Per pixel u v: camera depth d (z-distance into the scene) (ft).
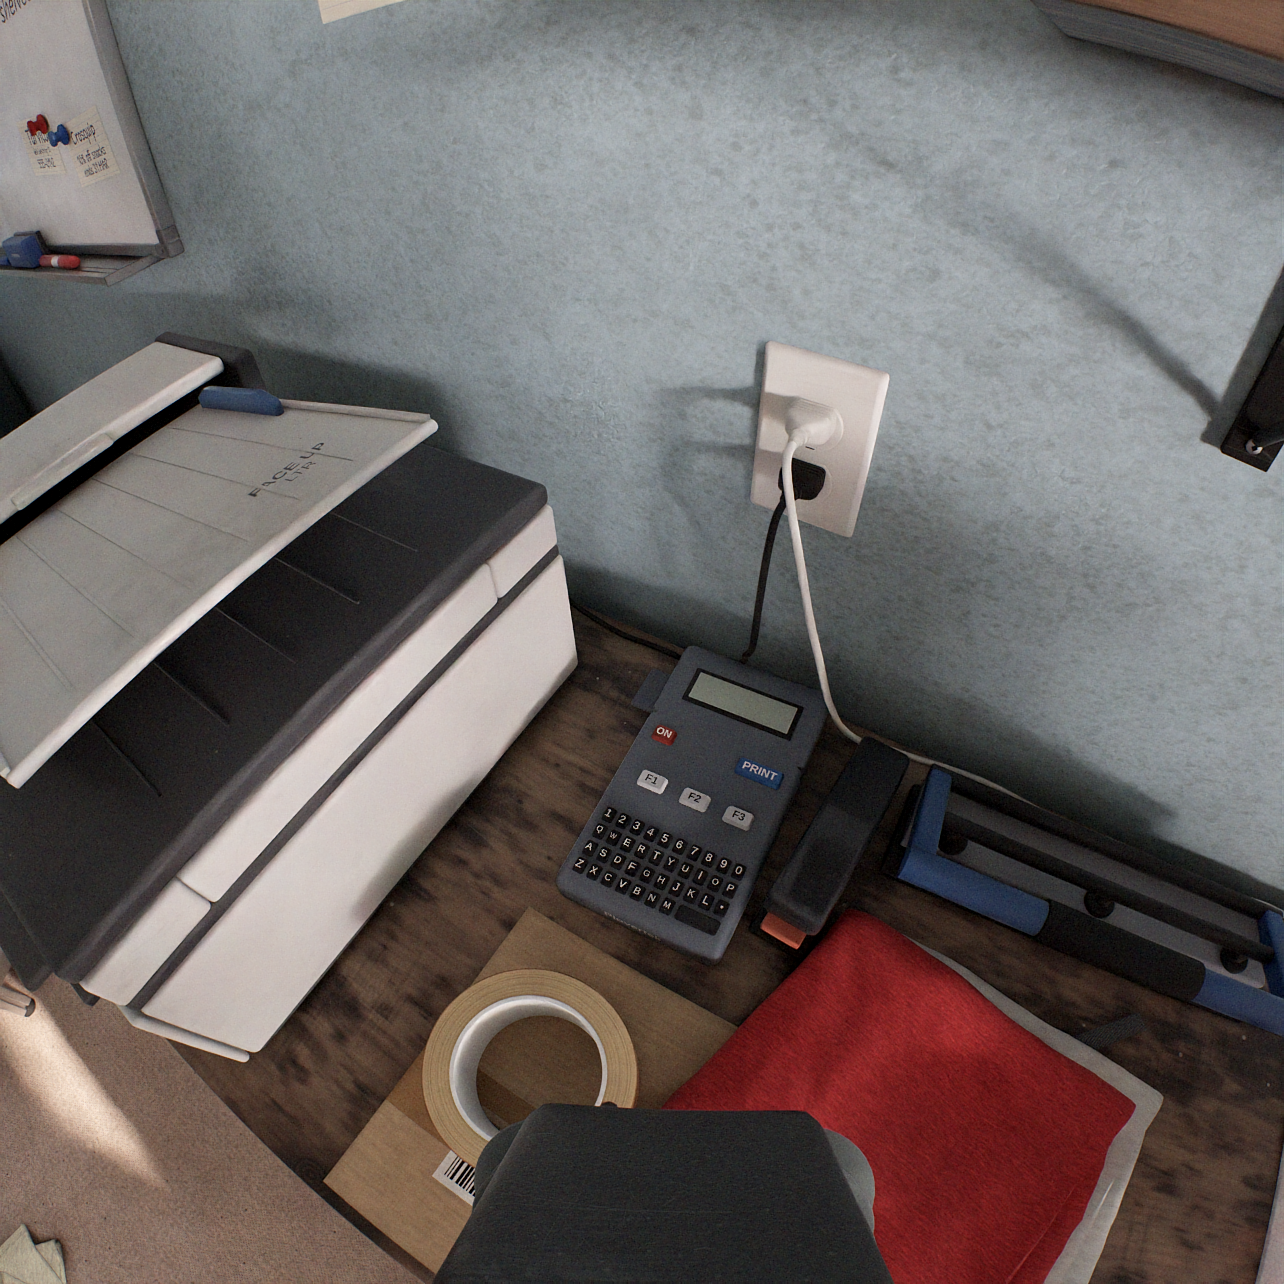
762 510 1.455
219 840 0.894
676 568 1.735
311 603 1.115
